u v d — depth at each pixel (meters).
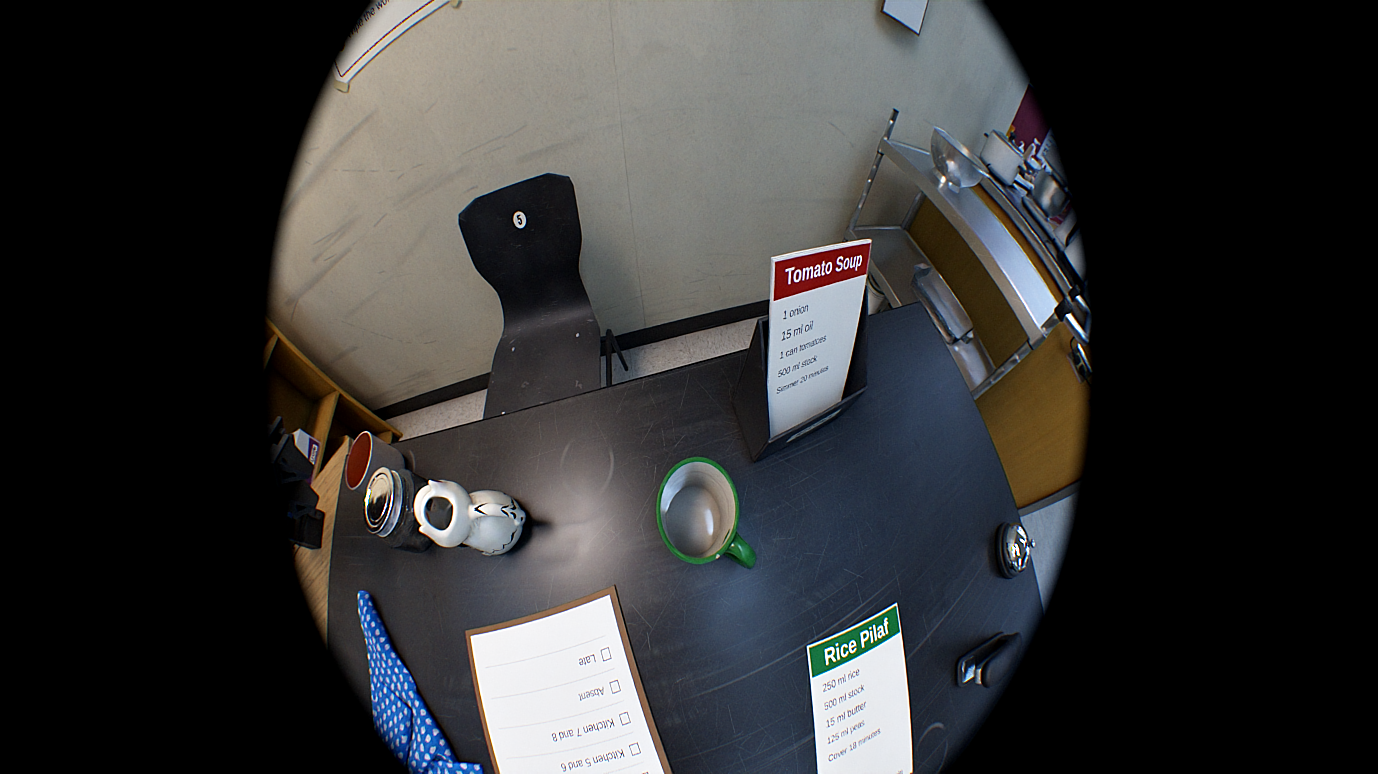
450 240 0.665
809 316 0.259
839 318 0.275
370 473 0.235
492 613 0.240
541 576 0.268
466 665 0.204
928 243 1.040
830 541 0.285
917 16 0.410
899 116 0.701
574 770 0.165
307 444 0.480
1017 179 1.127
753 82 0.607
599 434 0.353
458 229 0.654
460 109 0.446
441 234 0.638
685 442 0.349
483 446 0.339
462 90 0.419
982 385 0.494
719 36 0.508
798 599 0.257
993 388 0.770
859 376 0.313
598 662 0.226
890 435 0.343
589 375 0.733
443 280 0.744
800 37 0.520
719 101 0.634
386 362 0.858
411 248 0.615
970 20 0.369
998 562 0.221
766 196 0.900
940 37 0.455
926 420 0.350
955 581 0.232
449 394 1.156
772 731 0.190
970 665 0.164
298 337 0.517
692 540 0.288
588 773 0.165
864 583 0.256
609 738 0.187
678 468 0.244
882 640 0.219
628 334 1.249
